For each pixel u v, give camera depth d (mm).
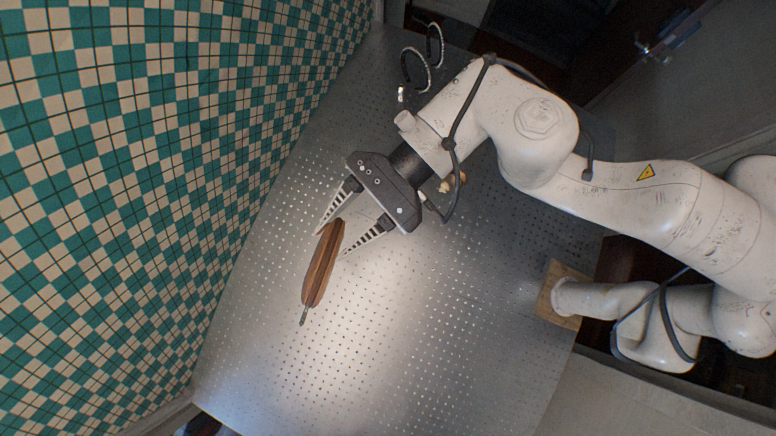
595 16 2093
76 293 241
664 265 1581
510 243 701
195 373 622
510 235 706
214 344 641
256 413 606
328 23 588
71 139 187
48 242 190
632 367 684
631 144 1001
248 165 573
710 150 543
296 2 439
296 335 652
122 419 357
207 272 567
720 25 492
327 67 707
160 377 474
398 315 665
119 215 289
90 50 166
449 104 231
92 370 280
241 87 434
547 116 172
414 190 271
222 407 605
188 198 425
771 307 111
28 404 162
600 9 2074
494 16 2003
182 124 345
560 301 631
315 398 620
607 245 1612
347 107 775
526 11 2041
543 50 1937
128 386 371
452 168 264
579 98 1395
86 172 220
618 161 1076
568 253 696
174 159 358
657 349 282
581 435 643
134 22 196
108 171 250
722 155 516
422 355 646
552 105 172
